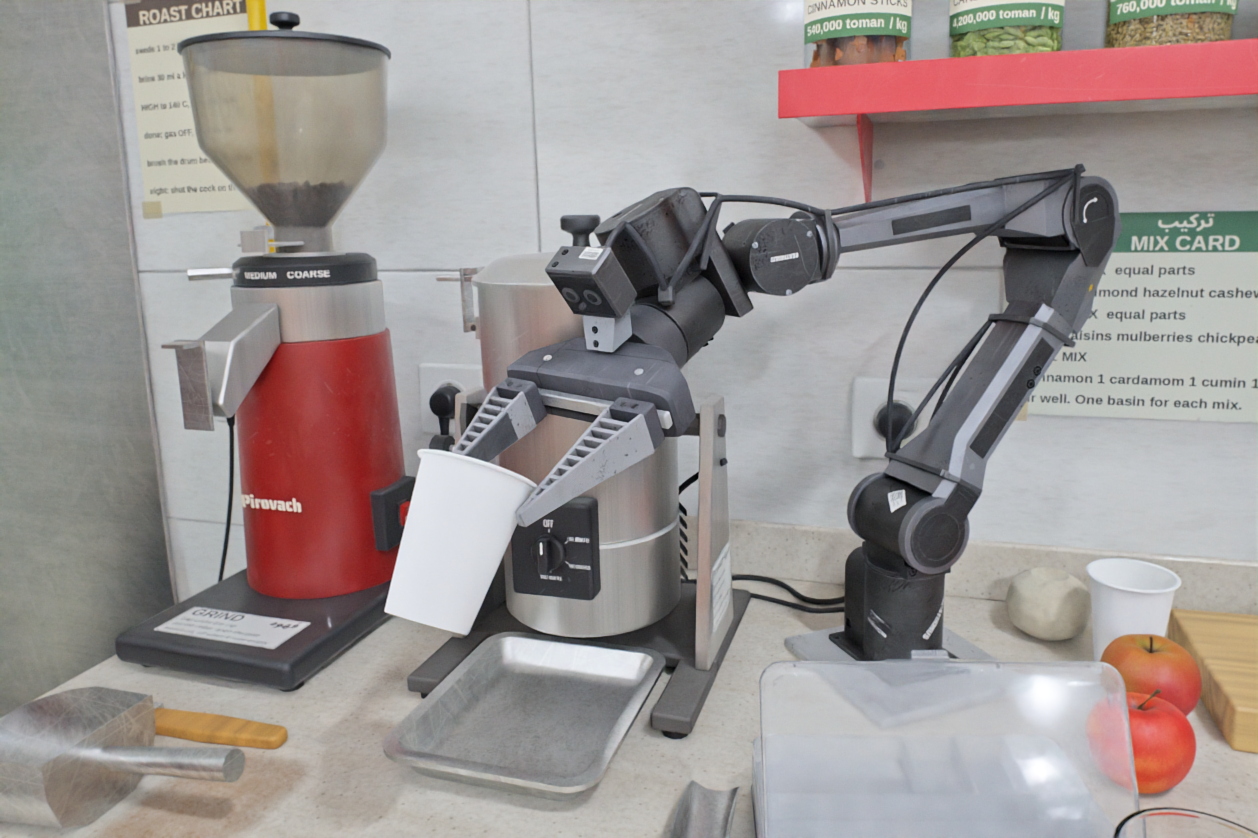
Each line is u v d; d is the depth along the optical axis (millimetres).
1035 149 829
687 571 989
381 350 880
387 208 1042
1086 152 817
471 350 1043
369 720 711
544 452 708
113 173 1140
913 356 894
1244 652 712
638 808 598
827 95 692
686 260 599
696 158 924
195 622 811
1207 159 789
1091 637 817
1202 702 705
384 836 576
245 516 876
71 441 1245
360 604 843
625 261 610
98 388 1212
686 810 569
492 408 577
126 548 1249
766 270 633
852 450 918
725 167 917
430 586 467
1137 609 716
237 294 835
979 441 731
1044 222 701
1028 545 882
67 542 1282
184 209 1125
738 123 905
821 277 659
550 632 738
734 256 649
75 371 1219
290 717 718
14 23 1146
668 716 669
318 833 579
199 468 1196
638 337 586
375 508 872
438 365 1047
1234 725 639
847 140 877
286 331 824
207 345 771
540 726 694
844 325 909
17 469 1287
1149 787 584
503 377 706
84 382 1218
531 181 983
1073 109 768
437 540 471
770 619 869
